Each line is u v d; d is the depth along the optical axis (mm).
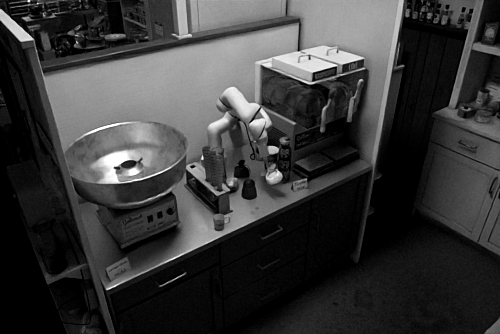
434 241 3021
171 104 2254
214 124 2281
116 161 2028
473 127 2600
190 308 2045
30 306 2579
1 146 2820
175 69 2176
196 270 1940
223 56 2316
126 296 1750
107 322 1713
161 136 2023
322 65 2080
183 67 2199
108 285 1670
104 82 1983
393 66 2111
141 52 2018
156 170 2011
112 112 2073
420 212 3247
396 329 2388
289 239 2282
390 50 2087
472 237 2860
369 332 2376
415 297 2584
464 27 2875
